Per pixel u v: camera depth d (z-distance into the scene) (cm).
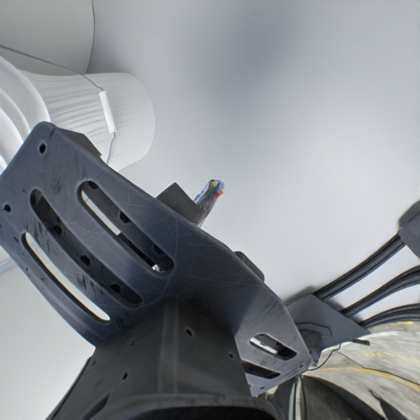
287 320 5.9
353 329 47.9
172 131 45.2
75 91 26.3
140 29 33.5
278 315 5.8
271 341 8.0
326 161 34.4
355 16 20.0
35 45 31.5
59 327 52.8
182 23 30.2
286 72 29.4
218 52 31.9
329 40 22.5
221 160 43.9
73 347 50.7
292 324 6.0
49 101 21.8
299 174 38.0
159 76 39.1
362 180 32.5
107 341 5.1
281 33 25.3
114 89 34.0
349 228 38.3
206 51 32.5
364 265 39.0
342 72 24.6
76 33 35.1
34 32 30.7
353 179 33.4
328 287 47.0
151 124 44.8
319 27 22.1
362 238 37.8
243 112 36.6
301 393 249.2
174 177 51.9
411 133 23.3
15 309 49.5
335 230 40.1
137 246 6.2
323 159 34.4
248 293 5.4
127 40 36.2
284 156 37.6
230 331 5.7
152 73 39.3
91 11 34.8
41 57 33.0
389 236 34.0
